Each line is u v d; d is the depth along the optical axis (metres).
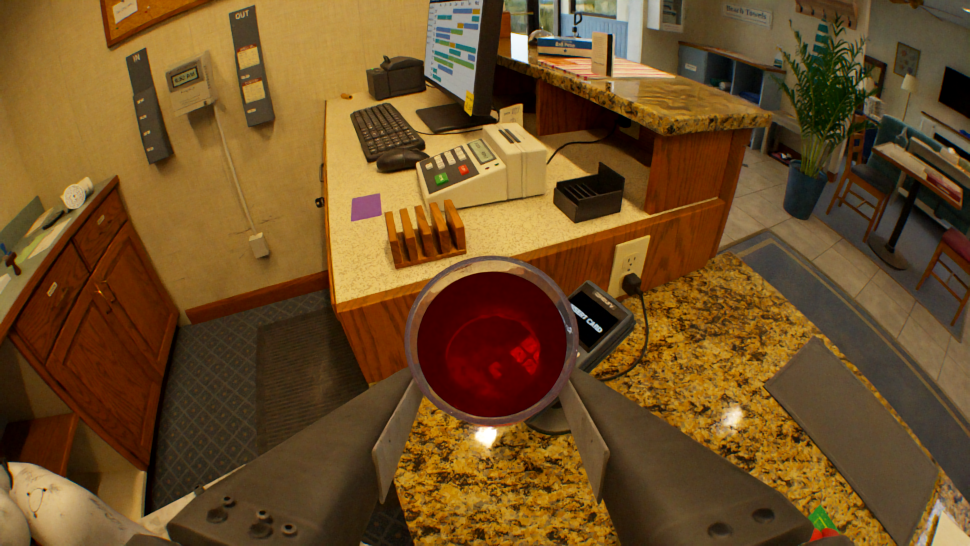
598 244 0.564
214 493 0.053
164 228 1.379
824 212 2.320
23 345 0.488
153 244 1.386
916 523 0.201
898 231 1.697
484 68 0.758
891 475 0.284
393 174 0.768
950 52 2.110
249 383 1.410
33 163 0.849
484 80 0.774
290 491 0.060
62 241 0.734
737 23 3.209
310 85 1.358
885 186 1.713
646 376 0.540
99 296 0.933
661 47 3.680
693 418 0.470
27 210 0.841
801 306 1.580
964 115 2.231
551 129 0.900
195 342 1.582
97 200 0.974
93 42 0.793
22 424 0.529
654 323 0.623
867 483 0.295
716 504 0.053
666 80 0.699
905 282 1.579
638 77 0.689
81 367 0.733
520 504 0.402
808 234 2.087
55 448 0.522
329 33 1.269
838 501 0.298
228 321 1.708
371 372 0.542
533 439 0.475
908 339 1.226
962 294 1.342
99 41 0.808
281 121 1.389
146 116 1.075
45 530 0.120
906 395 0.984
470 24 0.759
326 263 1.837
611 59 0.646
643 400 0.507
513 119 0.826
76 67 0.797
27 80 0.660
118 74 0.934
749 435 0.428
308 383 1.422
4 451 0.419
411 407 0.128
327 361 1.517
